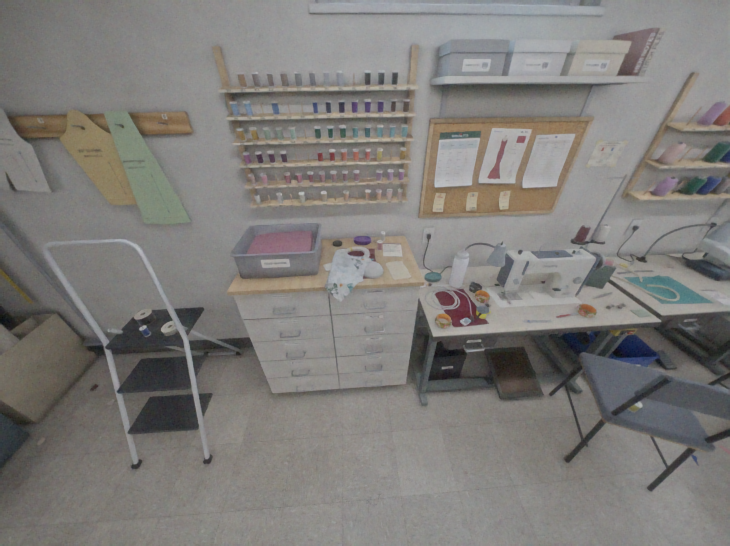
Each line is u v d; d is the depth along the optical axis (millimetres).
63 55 1015
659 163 1357
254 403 1689
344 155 1241
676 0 1041
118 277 1631
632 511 1221
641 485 1303
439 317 1294
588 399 1680
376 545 1144
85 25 971
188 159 1266
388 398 1707
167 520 1218
